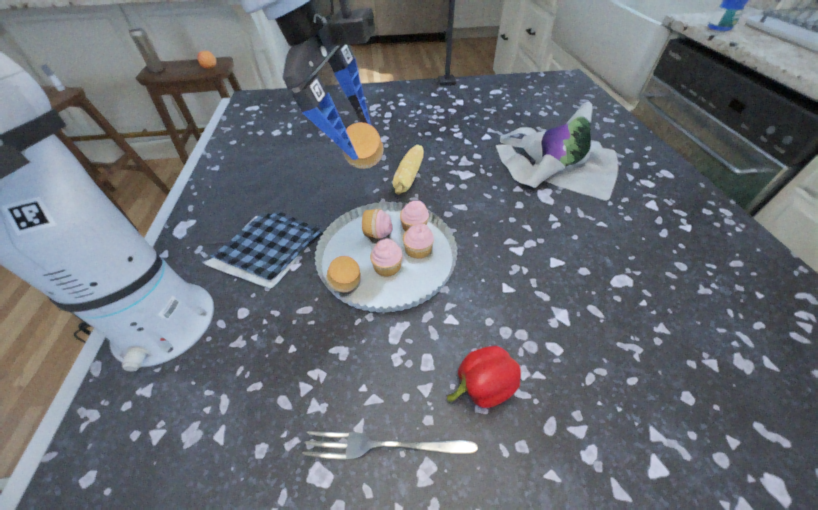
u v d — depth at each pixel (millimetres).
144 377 518
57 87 1447
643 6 1787
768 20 1054
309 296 612
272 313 590
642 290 611
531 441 452
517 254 672
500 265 654
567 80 1216
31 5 1408
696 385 498
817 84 764
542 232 711
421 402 488
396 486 421
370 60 3379
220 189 822
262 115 1072
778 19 971
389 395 495
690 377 506
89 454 450
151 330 502
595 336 552
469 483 422
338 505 410
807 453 439
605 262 655
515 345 544
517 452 444
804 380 501
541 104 1095
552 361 525
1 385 1263
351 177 847
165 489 423
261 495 417
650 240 692
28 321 1444
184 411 484
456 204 774
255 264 649
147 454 449
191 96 1999
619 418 470
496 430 462
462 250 681
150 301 480
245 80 1965
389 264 612
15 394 1240
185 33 1763
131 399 496
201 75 1561
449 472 430
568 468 431
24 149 318
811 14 960
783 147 840
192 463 441
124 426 472
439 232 713
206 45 1813
